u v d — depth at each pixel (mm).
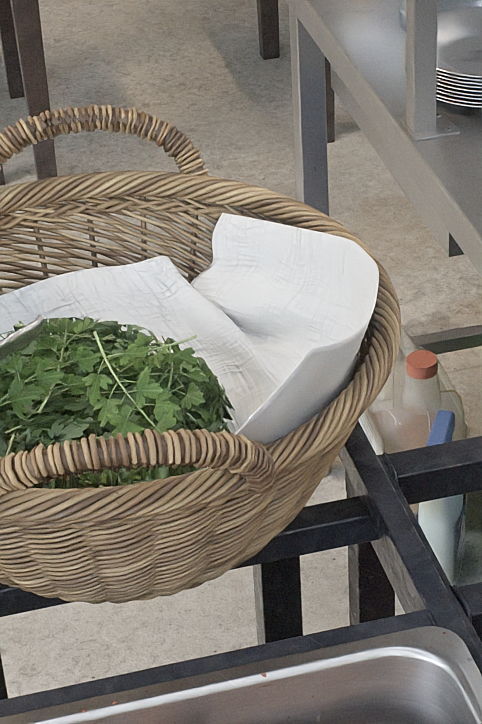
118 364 1195
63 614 2473
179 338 1310
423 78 1755
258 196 1311
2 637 2440
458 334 2626
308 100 2332
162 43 4071
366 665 1078
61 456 980
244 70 3927
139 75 3934
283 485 1091
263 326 1297
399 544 1168
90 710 1047
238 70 3929
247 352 1271
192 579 1145
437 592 1127
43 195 1341
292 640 1097
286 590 1628
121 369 1230
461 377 2900
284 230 1271
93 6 4274
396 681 1085
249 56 3987
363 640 1085
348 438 1267
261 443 1029
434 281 3151
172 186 1339
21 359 1251
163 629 2437
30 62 3354
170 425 1136
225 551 1121
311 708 1082
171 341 1261
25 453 991
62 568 1095
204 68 3947
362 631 1101
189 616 2456
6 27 3772
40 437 1161
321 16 2050
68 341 1229
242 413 1273
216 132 3682
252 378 1271
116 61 4002
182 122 3729
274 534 1166
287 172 3520
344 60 1965
